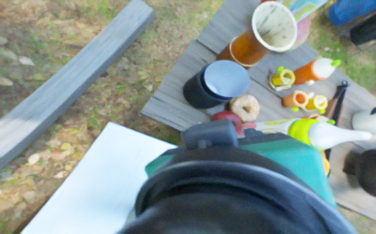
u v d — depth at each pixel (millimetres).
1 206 782
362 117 493
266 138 72
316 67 361
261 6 234
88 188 280
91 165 284
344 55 1892
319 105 426
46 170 842
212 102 267
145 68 1062
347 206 471
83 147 904
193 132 64
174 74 313
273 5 244
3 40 829
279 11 252
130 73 1024
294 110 391
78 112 907
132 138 312
